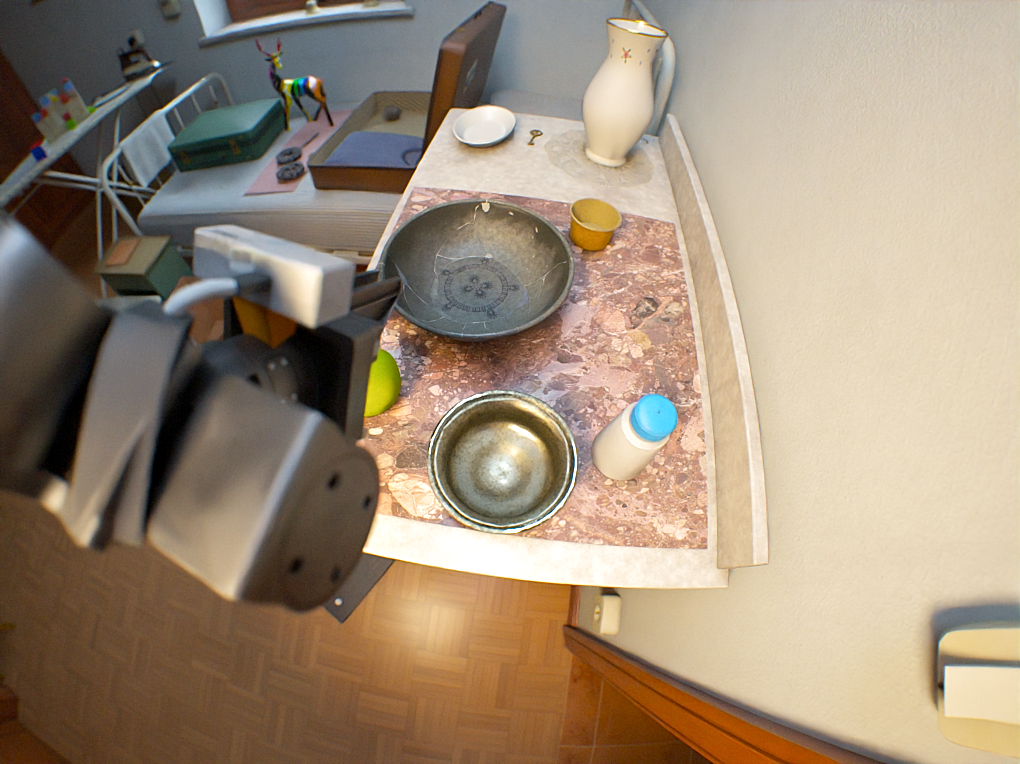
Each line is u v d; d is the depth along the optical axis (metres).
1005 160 0.111
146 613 0.920
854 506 0.231
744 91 0.433
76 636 0.811
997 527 0.113
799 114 0.318
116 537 0.074
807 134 0.310
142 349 0.084
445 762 0.830
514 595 1.099
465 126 0.695
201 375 0.107
